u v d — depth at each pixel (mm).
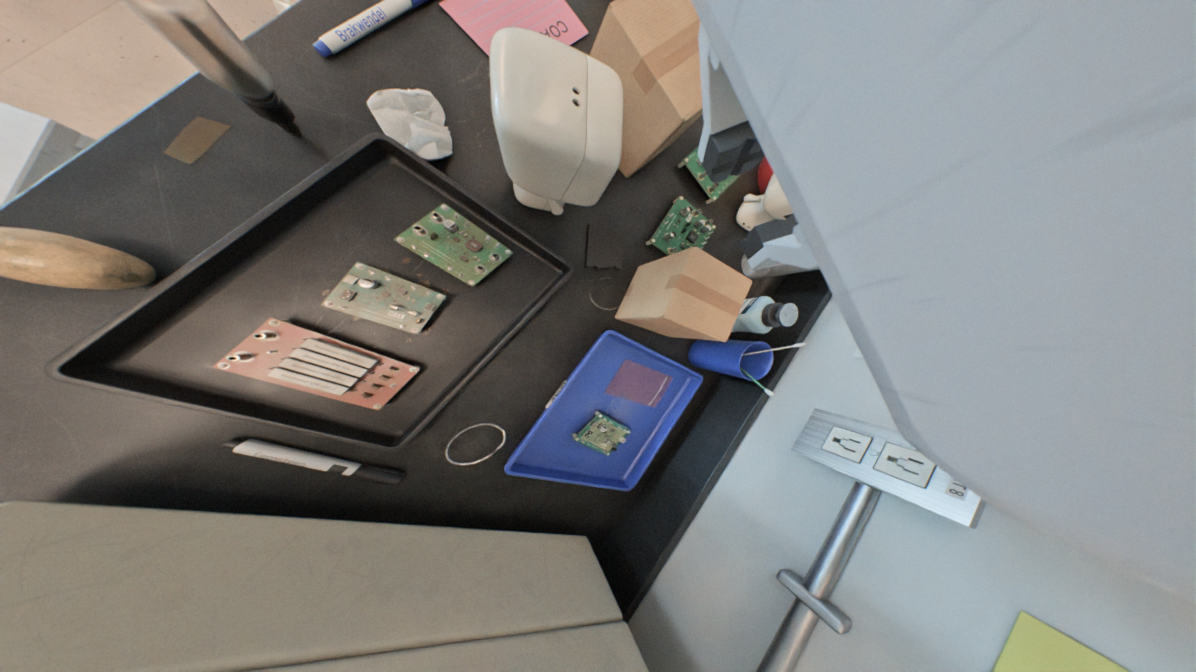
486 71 237
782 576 234
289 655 141
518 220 269
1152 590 144
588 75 158
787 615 220
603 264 313
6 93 573
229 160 182
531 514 330
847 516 230
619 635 232
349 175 201
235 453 206
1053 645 151
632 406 370
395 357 239
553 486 338
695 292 257
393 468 255
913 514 218
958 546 194
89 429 174
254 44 178
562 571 273
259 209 191
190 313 183
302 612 159
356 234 214
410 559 217
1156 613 140
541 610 223
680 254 263
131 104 641
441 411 266
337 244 210
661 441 378
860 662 192
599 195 219
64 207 157
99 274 146
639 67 203
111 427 178
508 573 244
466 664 168
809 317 388
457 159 238
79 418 171
